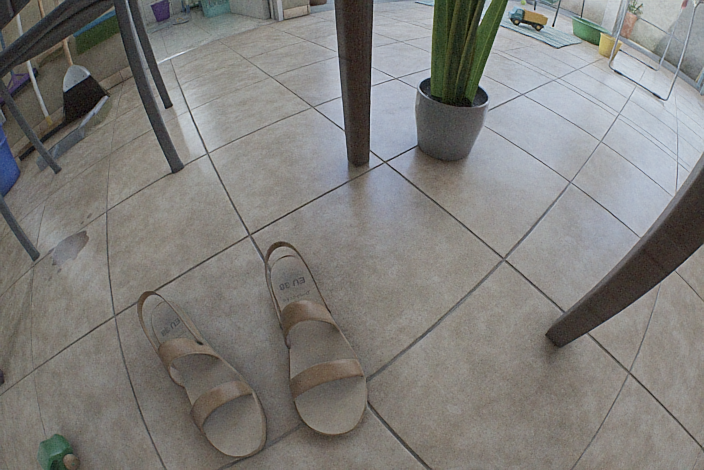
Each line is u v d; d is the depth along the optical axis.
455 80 0.489
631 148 0.691
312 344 0.339
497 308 0.387
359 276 0.424
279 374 0.321
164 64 1.163
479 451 0.254
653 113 0.924
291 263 0.413
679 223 0.151
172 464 0.210
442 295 0.403
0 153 0.464
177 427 0.249
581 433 0.246
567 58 1.245
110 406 0.238
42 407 0.175
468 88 0.532
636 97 1.021
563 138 0.689
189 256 0.433
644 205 0.527
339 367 0.291
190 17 2.193
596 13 2.948
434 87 0.534
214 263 0.428
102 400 0.240
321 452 0.257
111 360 0.289
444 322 0.376
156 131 0.509
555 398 0.288
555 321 0.358
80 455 0.156
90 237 0.442
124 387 0.267
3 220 0.442
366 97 0.482
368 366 0.335
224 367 0.307
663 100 1.075
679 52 2.153
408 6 1.799
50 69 0.714
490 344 0.351
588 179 0.580
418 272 0.429
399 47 1.098
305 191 0.538
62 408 0.197
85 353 0.282
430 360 0.340
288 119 0.710
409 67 0.945
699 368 0.248
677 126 0.888
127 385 0.270
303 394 0.295
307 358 0.327
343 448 0.262
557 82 0.972
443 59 0.482
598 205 0.524
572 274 0.417
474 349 0.348
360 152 0.562
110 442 0.198
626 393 0.268
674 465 0.146
